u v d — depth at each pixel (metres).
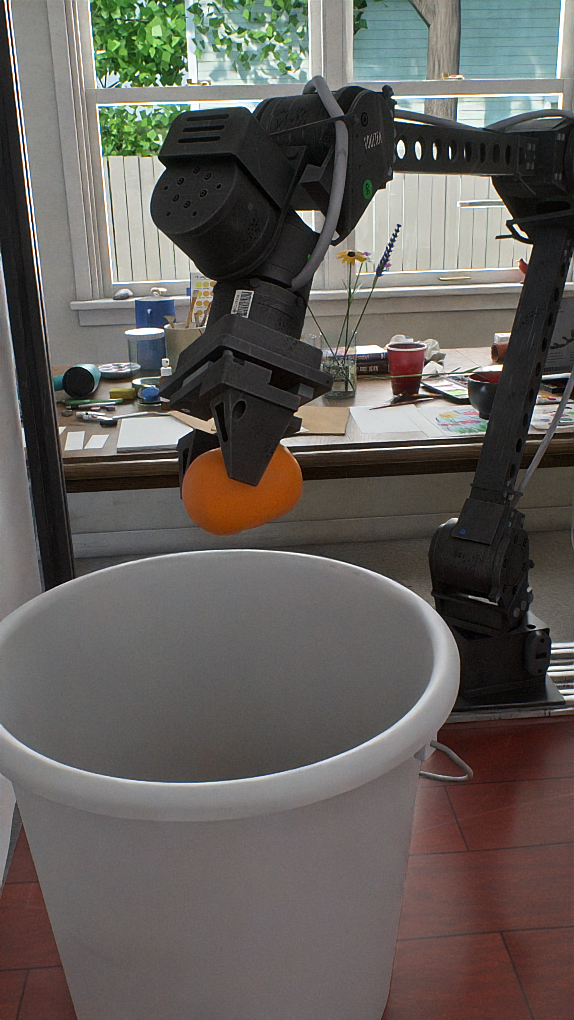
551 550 3.158
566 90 2.848
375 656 0.638
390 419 1.940
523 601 0.931
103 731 0.670
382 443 1.784
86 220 2.836
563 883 0.728
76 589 0.638
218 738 0.720
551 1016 0.613
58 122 2.732
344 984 0.528
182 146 0.489
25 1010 0.630
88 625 0.647
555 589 2.865
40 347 0.879
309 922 0.487
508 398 0.914
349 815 0.470
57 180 2.789
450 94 2.825
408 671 0.597
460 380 2.225
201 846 0.447
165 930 0.475
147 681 0.688
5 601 0.837
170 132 0.498
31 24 2.635
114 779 0.428
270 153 0.491
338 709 0.679
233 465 0.477
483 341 3.074
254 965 0.487
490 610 0.924
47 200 2.806
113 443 1.826
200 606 0.688
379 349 2.385
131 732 0.689
